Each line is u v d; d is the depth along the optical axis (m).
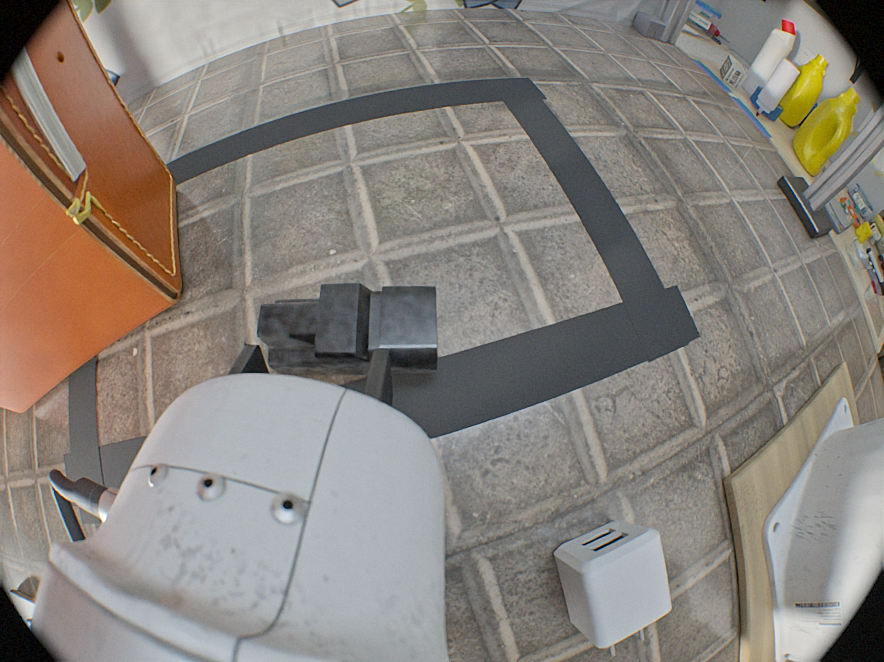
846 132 0.293
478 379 0.132
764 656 0.072
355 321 0.109
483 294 0.144
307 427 0.058
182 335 0.133
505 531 0.114
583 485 0.120
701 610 0.097
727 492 0.114
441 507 0.066
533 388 0.132
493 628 0.100
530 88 0.197
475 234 0.153
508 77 0.201
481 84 0.195
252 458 0.050
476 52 0.213
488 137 0.176
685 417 0.129
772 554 0.092
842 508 0.068
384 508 0.053
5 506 0.084
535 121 0.183
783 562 0.089
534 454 0.124
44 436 0.108
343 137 0.173
